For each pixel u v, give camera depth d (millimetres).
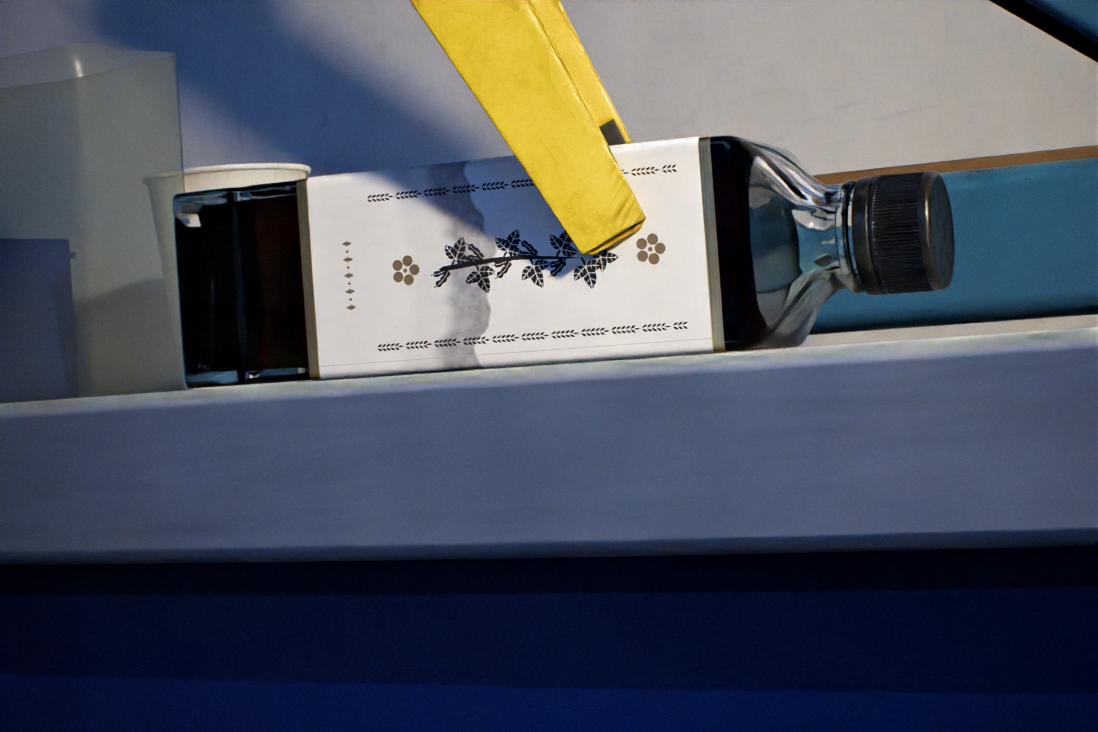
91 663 464
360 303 646
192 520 402
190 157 1459
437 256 637
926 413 329
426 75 1360
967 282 824
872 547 336
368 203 644
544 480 363
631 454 355
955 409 327
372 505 381
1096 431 316
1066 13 822
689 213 611
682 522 351
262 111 1426
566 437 361
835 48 1221
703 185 609
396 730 425
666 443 352
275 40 1419
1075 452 317
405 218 640
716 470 347
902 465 331
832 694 378
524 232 628
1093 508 316
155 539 407
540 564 406
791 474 341
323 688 433
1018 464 322
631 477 355
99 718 464
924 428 329
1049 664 358
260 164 1211
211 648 447
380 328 644
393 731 425
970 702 365
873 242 606
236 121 1438
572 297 623
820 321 856
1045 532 320
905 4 1199
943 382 327
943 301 829
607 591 399
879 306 842
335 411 384
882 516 333
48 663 471
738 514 346
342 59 1392
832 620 377
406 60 1367
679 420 350
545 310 626
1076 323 1158
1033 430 321
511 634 410
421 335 640
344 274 647
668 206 613
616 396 356
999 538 324
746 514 345
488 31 602
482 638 414
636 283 617
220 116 1444
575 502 361
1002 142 1174
